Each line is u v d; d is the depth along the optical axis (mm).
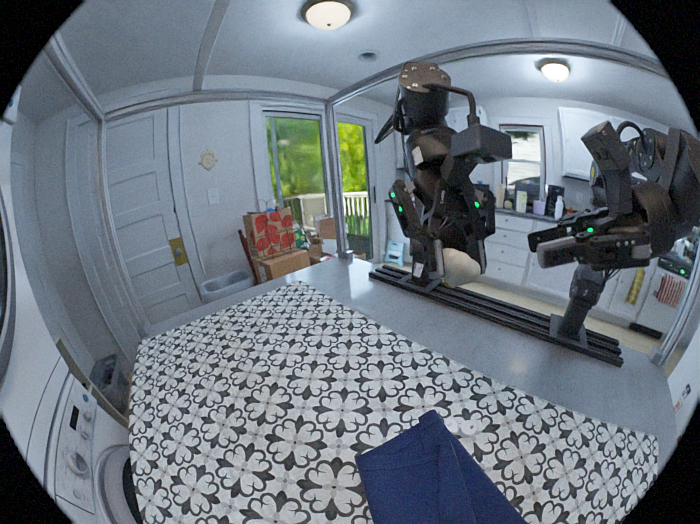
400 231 2833
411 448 235
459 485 151
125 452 193
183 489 133
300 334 541
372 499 158
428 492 158
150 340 484
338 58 1210
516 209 1653
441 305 609
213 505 126
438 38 823
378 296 700
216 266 1592
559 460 114
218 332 550
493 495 116
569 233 150
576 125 904
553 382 259
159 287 1277
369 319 583
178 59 648
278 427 288
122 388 808
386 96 2096
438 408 300
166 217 1211
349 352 468
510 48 225
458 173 184
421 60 430
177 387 339
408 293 699
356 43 994
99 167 299
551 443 151
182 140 1115
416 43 939
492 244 1926
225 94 509
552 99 1085
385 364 422
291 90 1553
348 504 161
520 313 489
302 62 1213
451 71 1287
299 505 157
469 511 108
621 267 63
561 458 115
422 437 247
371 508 146
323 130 1962
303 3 512
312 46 995
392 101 2261
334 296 724
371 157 2504
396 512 136
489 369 353
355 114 2108
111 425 238
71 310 664
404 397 336
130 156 866
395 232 2903
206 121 1186
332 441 265
